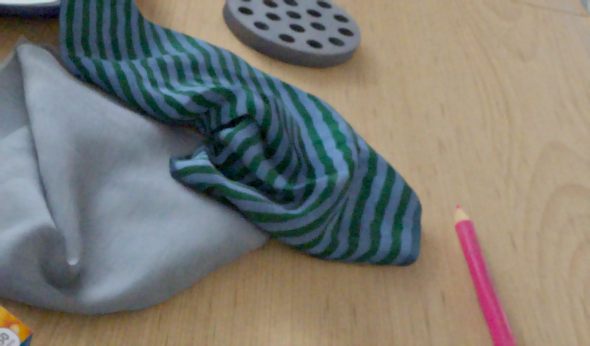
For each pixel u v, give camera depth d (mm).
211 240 266
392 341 270
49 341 239
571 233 341
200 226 270
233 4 433
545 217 347
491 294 288
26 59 333
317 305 277
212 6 450
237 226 277
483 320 288
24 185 258
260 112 297
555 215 350
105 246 266
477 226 333
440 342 275
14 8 352
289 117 324
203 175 286
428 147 376
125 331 249
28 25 389
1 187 259
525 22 511
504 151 385
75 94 319
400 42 460
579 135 409
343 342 265
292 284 283
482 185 358
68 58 360
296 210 282
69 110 298
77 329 245
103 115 315
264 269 286
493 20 506
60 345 239
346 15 450
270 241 299
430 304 289
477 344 278
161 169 307
